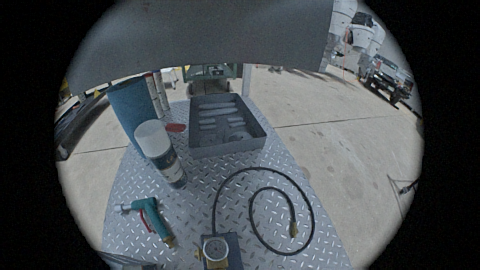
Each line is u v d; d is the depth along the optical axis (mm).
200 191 323
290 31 182
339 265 156
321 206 294
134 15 100
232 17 152
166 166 245
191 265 178
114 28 98
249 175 374
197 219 264
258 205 304
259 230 254
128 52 138
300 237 235
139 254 165
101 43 102
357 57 8384
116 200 251
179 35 152
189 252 201
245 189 338
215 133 506
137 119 286
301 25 175
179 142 459
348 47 2603
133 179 317
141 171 344
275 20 165
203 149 379
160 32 138
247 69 694
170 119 572
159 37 143
